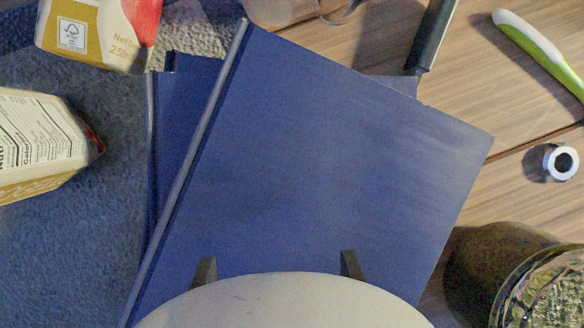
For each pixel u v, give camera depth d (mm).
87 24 137
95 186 189
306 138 143
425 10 193
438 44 177
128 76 185
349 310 54
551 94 210
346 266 88
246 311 53
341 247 150
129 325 145
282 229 146
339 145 145
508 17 192
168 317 57
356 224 149
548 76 209
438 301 217
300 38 193
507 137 210
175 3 183
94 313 196
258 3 188
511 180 214
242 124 140
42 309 193
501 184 213
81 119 179
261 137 141
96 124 186
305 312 53
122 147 189
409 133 147
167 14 183
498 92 207
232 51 137
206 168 140
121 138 188
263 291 58
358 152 146
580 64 210
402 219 151
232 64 139
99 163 188
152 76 147
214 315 54
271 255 147
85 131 169
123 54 148
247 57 138
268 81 139
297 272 66
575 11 206
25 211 187
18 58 178
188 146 149
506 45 204
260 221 145
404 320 57
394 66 199
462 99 205
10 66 179
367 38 196
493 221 215
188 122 148
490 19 202
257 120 140
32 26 177
